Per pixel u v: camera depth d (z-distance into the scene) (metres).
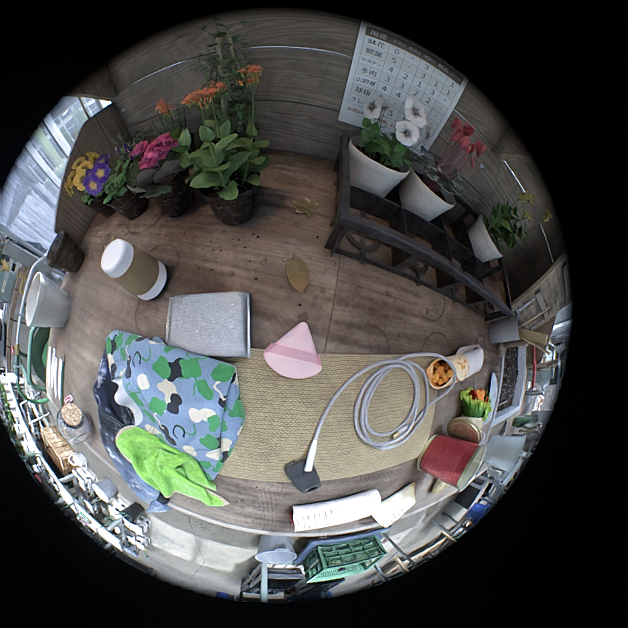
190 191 0.258
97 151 0.188
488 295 0.168
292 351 0.214
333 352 0.234
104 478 0.599
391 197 0.282
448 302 0.258
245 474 0.182
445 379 0.185
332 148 0.303
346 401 0.214
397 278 0.265
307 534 0.141
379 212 0.281
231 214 0.243
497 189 0.132
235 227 0.278
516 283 0.292
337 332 0.241
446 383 0.179
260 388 0.217
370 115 0.132
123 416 0.176
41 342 0.338
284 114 0.242
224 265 0.261
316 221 0.286
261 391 0.216
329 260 0.267
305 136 0.290
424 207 0.228
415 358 0.228
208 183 0.179
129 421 0.176
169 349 0.188
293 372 0.210
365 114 0.138
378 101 0.104
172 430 0.167
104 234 0.280
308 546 0.441
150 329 0.234
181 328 0.213
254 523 0.152
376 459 0.187
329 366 0.226
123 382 0.169
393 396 0.214
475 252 0.248
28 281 0.211
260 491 0.176
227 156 0.171
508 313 0.164
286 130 0.284
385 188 0.238
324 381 0.221
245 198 0.217
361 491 0.172
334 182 0.311
